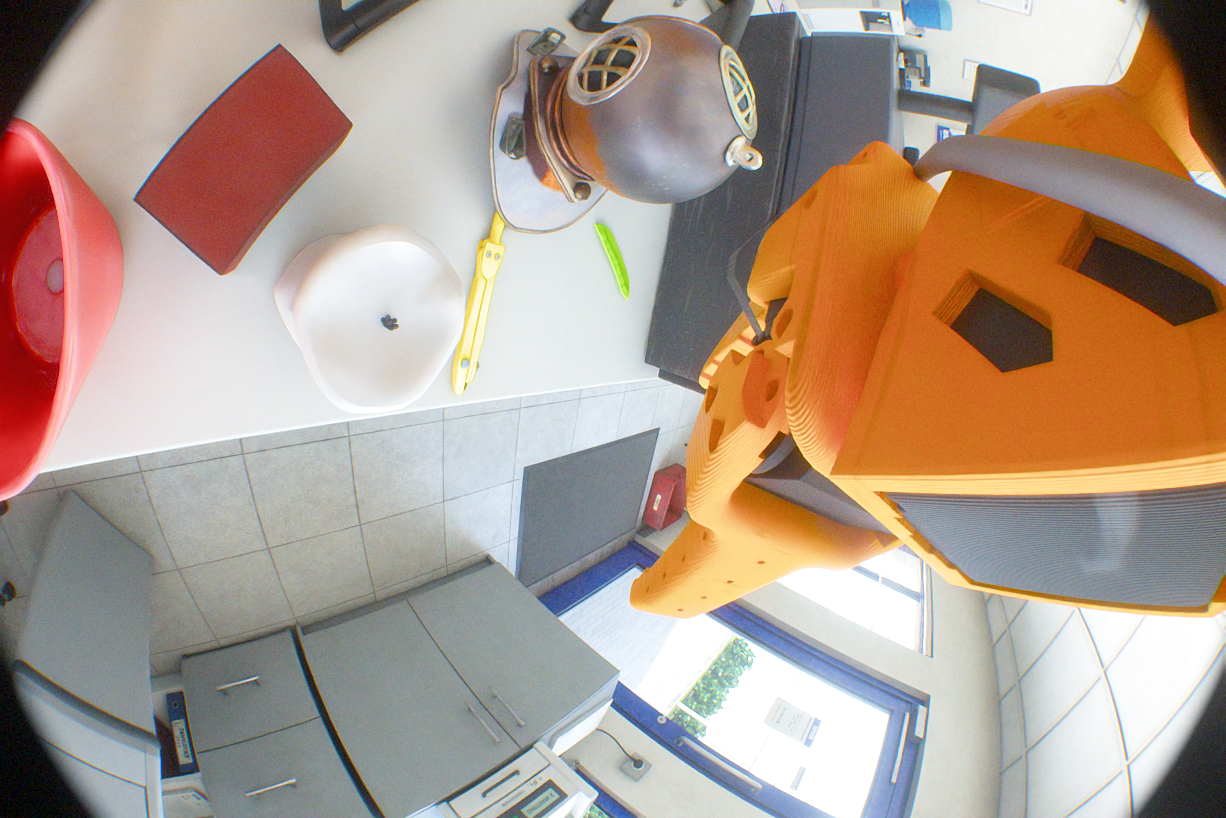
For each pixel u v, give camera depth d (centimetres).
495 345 25.1
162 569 54.5
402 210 17.2
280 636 85.6
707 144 13.9
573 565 220.2
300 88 7.9
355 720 72.1
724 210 30.5
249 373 13.7
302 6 7.8
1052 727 56.1
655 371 41.4
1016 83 11.9
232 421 13.5
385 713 78.3
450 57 14.9
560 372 30.7
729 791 103.9
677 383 37.7
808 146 25.8
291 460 86.3
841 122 23.4
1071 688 60.3
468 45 15.2
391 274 12.5
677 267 34.4
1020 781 50.7
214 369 12.2
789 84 24.2
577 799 74.7
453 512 139.6
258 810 31.3
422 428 118.8
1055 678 76.7
